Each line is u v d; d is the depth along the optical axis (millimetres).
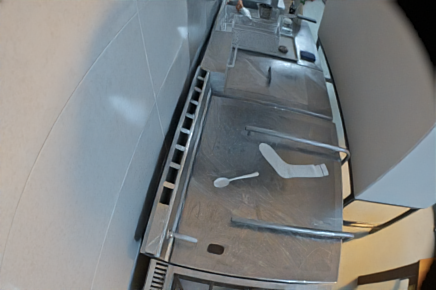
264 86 1181
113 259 568
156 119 742
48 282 290
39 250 273
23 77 200
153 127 729
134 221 702
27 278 239
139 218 747
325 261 763
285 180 934
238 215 874
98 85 374
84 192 396
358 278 1397
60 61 258
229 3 2172
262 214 872
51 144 285
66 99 297
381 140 808
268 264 780
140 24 460
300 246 803
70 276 361
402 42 560
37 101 237
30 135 238
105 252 514
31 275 249
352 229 1617
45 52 223
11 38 159
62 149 313
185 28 826
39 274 269
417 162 610
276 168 957
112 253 558
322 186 913
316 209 868
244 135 1040
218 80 1087
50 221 301
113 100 442
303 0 1344
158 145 821
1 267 189
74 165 353
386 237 1534
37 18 185
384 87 772
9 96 187
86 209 410
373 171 856
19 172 226
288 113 1098
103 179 465
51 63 242
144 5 446
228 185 932
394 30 598
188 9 788
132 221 683
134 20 427
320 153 989
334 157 977
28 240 248
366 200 1010
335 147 943
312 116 1090
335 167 953
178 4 668
